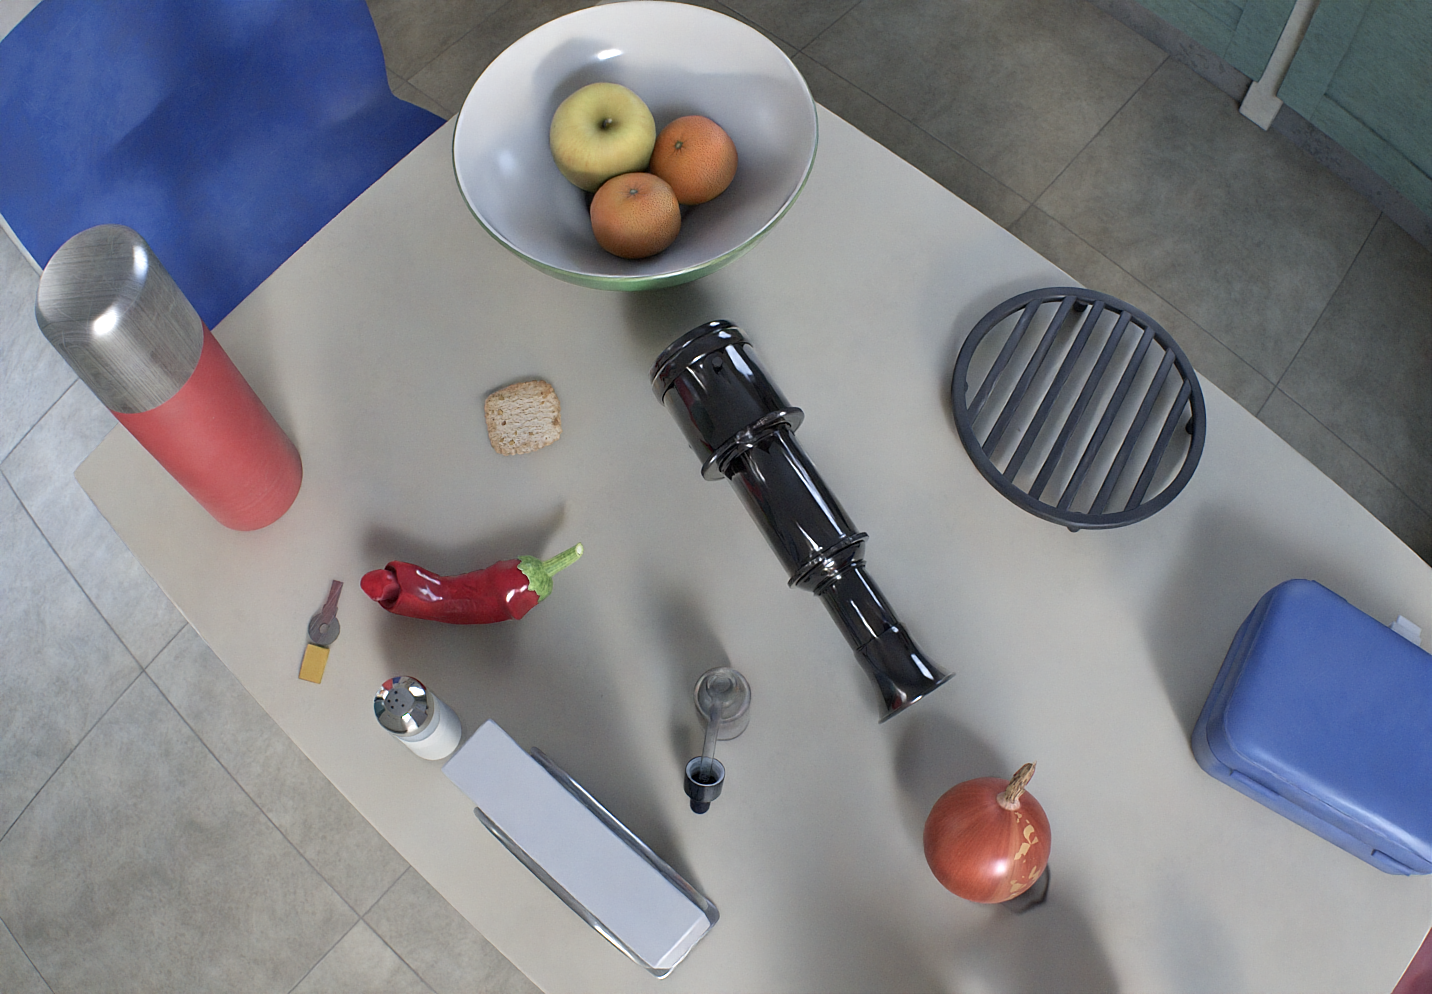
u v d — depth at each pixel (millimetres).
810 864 687
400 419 800
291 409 803
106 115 1010
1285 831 687
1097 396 804
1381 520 1560
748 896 680
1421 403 1633
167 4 996
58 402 1642
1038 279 841
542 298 835
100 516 1569
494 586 717
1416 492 1576
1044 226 1743
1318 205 1772
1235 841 686
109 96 1001
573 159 803
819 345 819
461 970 1344
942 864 637
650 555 762
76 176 1015
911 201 866
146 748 1442
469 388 808
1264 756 635
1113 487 760
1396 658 653
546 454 789
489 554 762
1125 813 696
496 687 729
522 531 768
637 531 768
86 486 782
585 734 718
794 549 703
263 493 734
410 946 1354
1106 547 762
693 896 614
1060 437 773
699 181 810
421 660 735
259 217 1212
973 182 1774
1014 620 744
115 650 1493
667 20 843
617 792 704
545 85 850
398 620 745
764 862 688
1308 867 677
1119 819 694
